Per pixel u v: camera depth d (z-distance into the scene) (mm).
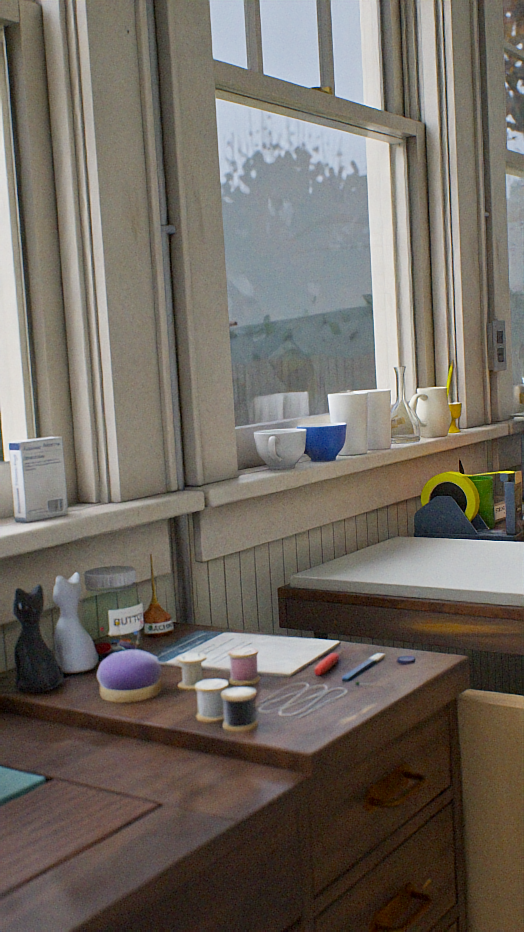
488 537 2058
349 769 1033
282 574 1883
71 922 743
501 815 1264
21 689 1207
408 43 2419
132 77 1525
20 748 1087
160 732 1077
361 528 2106
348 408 1977
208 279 1672
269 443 1774
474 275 2476
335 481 1991
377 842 1106
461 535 2085
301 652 1293
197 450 1639
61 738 1109
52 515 1403
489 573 1698
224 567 1746
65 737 1112
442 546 1946
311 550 1959
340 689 1157
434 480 2124
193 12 1634
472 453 2484
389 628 1660
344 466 1922
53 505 1404
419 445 2160
